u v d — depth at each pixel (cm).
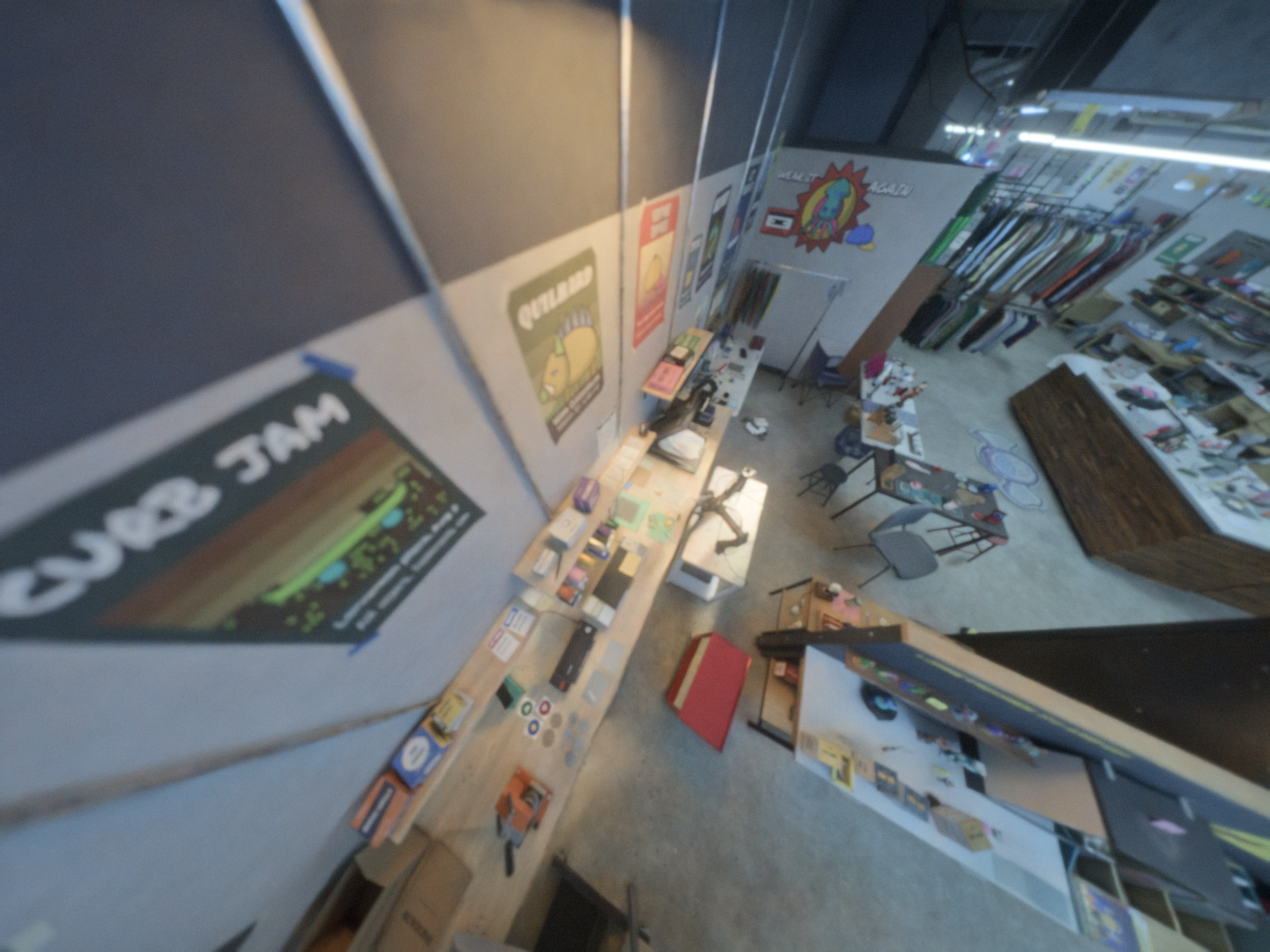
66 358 26.1
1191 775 90.2
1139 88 154.3
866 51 369.0
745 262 391.1
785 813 182.3
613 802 182.9
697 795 186.0
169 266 28.9
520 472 103.7
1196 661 111.3
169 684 41.5
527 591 157.9
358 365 47.1
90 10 21.4
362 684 76.1
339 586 59.3
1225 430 372.2
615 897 160.3
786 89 214.1
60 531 29.1
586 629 163.9
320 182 35.6
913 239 303.9
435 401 62.3
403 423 57.9
